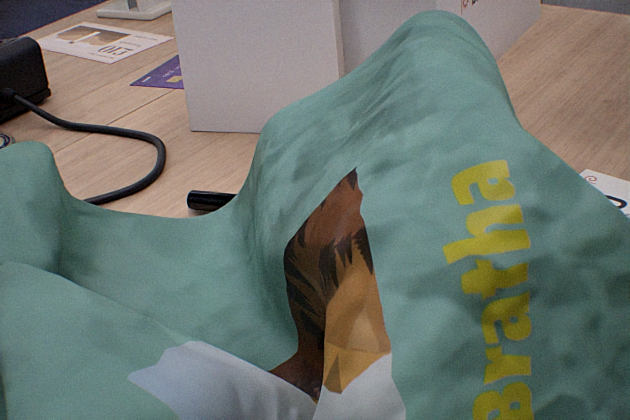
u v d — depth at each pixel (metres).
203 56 0.526
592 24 0.673
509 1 0.619
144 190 0.488
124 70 0.676
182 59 0.532
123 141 0.552
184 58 0.531
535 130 0.509
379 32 0.542
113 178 0.506
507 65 0.607
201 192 0.453
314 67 0.508
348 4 0.544
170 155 0.526
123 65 0.687
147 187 0.491
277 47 0.509
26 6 4.028
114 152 0.539
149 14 0.790
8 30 3.679
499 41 0.613
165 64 0.675
